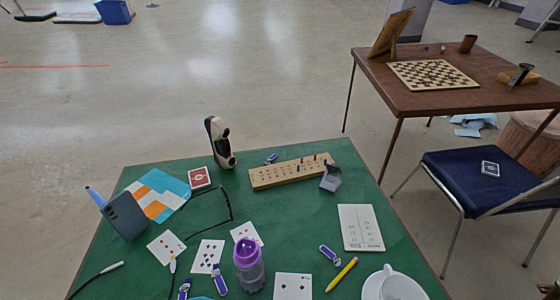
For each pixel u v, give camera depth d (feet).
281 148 3.223
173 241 2.262
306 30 14.960
